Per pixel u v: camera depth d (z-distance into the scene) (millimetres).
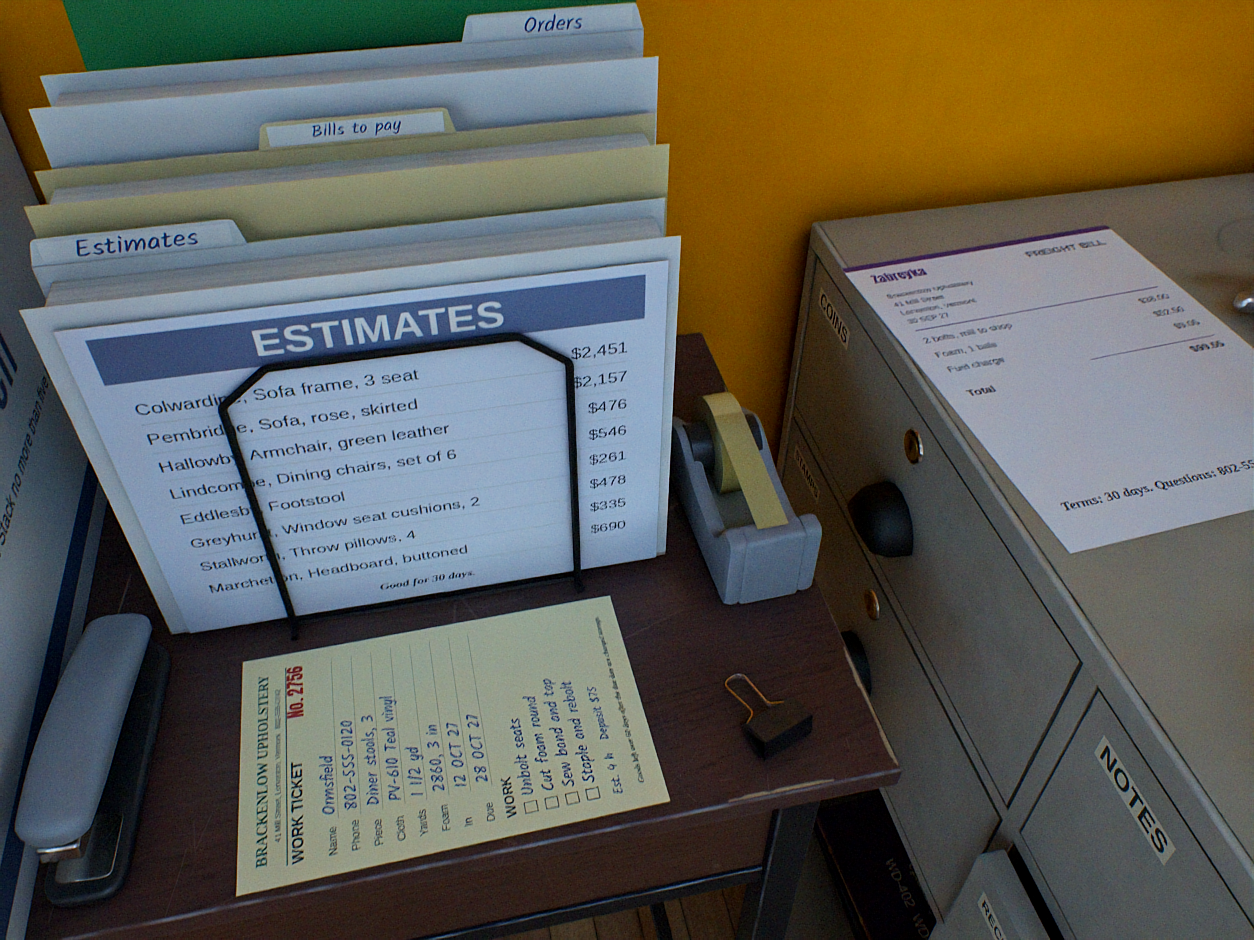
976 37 740
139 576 651
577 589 642
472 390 535
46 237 479
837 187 800
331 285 480
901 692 758
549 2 580
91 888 500
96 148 498
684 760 560
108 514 689
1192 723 474
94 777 489
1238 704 482
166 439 515
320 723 575
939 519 658
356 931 600
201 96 493
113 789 537
